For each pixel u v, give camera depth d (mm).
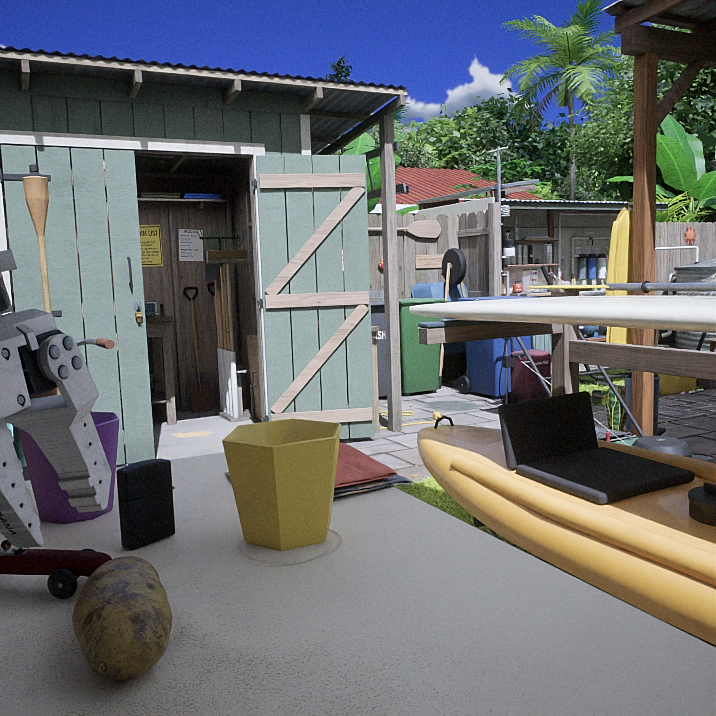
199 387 6384
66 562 423
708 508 1851
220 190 6470
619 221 4166
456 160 47025
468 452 2626
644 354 2565
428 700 308
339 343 4945
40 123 4183
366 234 4915
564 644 350
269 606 401
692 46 4121
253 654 349
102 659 317
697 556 1619
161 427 5785
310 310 4905
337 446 508
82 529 538
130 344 4507
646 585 1713
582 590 408
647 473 2205
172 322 6377
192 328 6462
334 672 332
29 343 309
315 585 427
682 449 3340
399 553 471
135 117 4419
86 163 4302
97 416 604
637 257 4137
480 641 356
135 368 4533
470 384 6843
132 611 332
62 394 322
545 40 42315
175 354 6413
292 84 4583
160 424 5908
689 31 25054
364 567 450
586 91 39636
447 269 7262
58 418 329
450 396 6815
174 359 6413
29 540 310
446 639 359
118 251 4427
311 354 4938
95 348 4414
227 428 5656
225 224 6517
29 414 333
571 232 9653
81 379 329
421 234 7480
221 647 356
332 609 395
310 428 537
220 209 6485
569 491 2145
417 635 364
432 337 2618
